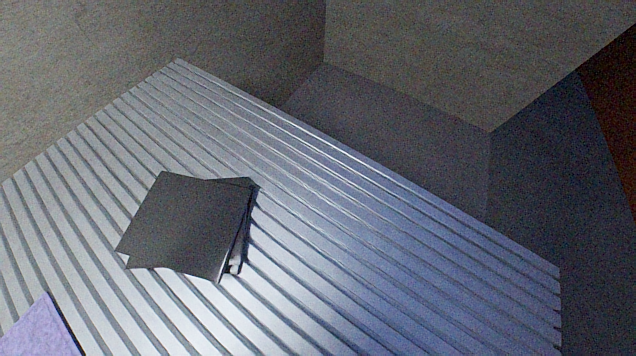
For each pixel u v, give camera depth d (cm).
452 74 130.5
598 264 100.2
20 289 26.0
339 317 26.7
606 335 82.9
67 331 23.8
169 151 41.3
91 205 33.5
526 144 145.1
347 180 37.6
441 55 125.1
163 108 46.3
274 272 29.4
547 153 141.3
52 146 40.1
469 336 25.5
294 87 158.1
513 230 110.2
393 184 37.4
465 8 99.0
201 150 40.2
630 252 103.5
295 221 33.4
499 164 134.3
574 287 94.4
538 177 129.7
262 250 32.0
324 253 32.1
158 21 55.4
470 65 119.6
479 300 28.7
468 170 128.6
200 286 28.0
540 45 92.1
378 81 170.2
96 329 25.1
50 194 34.2
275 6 96.7
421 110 156.2
